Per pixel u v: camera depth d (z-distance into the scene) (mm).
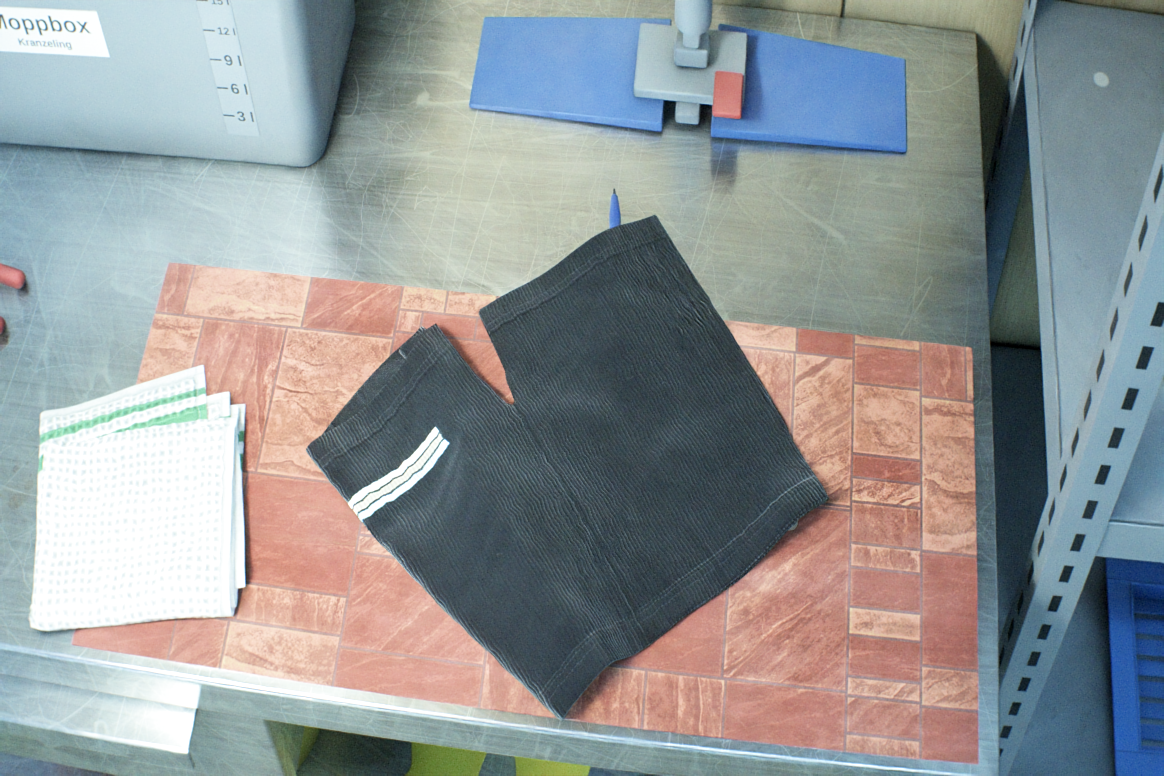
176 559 1169
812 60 1419
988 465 1226
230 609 1161
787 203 1352
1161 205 921
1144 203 961
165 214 1359
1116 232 1272
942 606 1167
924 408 1250
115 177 1381
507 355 1275
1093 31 1380
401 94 1419
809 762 1115
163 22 1266
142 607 1157
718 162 1375
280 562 1194
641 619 1162
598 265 1306
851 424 1244
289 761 1281
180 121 1351
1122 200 1288
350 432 1240
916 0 1437
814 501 1188
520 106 1399
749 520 1198
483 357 1280
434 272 1323
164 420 1243
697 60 1383
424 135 1395
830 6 1456
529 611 1144
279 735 1245
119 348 1293
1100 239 1268
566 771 1863
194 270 1327
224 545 1178
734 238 1335
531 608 1144
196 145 1371
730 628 1162
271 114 1331
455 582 1166
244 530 1208
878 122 1386
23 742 1306
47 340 1298
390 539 1191
